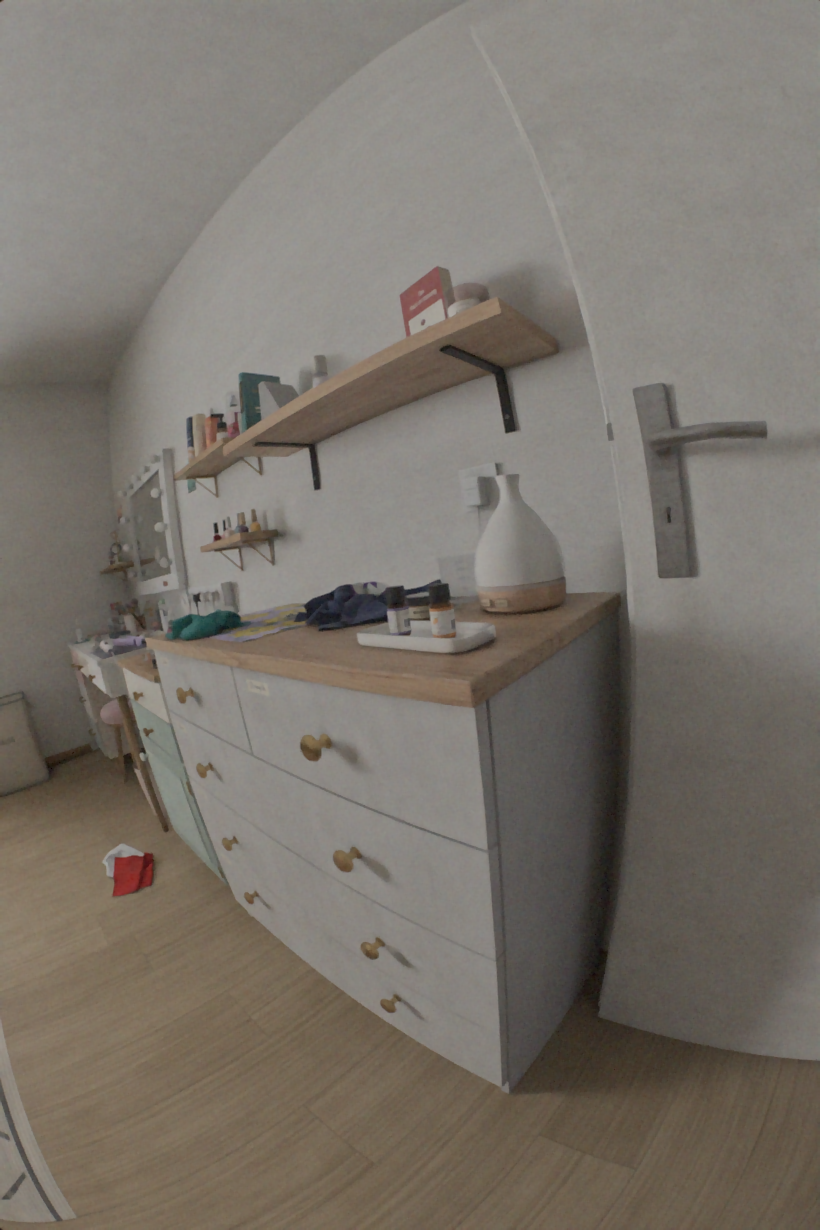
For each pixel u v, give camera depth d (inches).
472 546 33.86
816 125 5.80
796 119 6.34
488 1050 18.54
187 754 37.53
